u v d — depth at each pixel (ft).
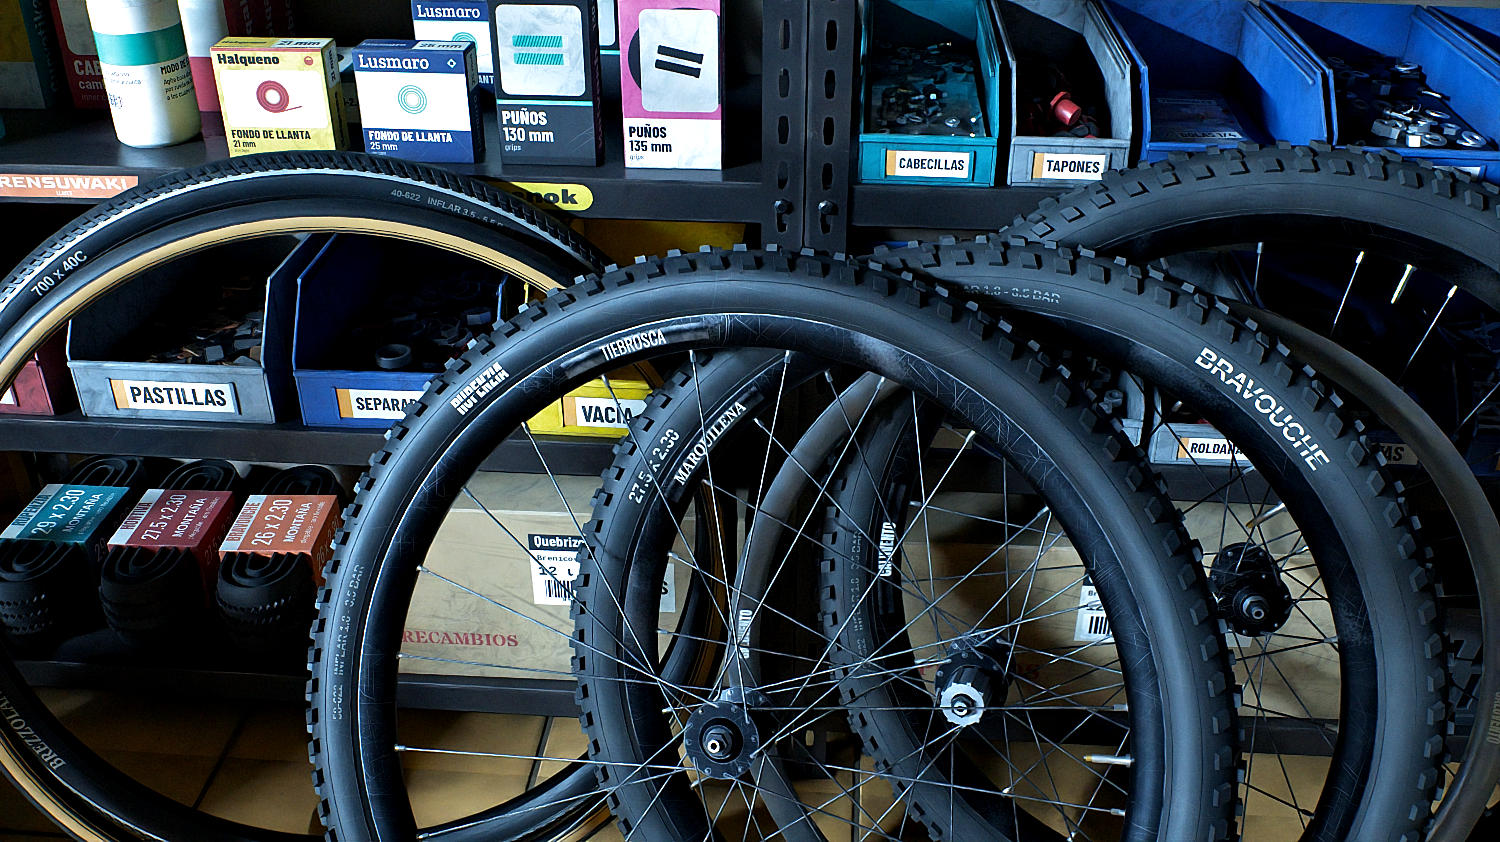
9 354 3.463
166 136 3.937
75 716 5.034
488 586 4.532
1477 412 4.123
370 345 4.468
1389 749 3.251
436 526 3.652
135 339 4.507
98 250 3.535
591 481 4.528
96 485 5.378
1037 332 3.379
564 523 4.385
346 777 3.661
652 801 3.567
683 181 3.720
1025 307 3.359
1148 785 3.137
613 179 3.732
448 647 4.675
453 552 4.470
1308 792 4.718
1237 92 4.325
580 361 3.494
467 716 5.045
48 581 4.789
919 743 4.051
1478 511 3.446
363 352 4.442
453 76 3.707
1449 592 5.124
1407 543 3.154
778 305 3.324
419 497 3.618
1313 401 3.166
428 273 4.968
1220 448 4.019
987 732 4.626
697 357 3.608
